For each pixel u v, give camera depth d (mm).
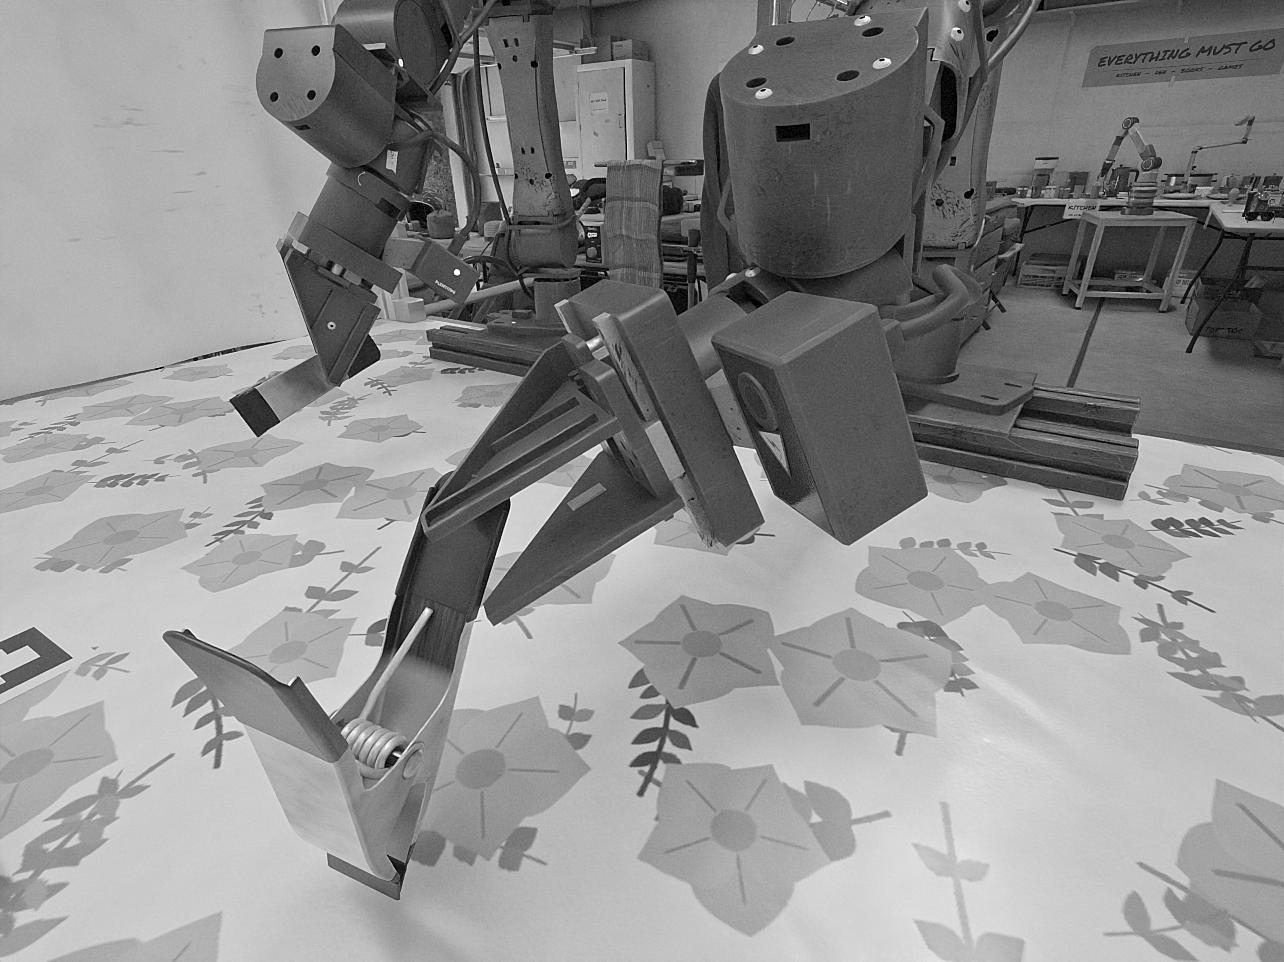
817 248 226
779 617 404
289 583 449
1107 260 6205
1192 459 591
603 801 292
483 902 254
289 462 630
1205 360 3926
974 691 346
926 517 510
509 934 244
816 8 6767
